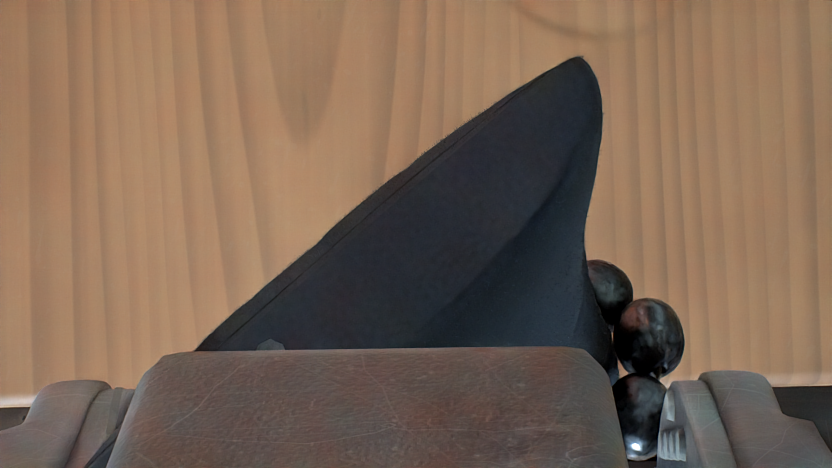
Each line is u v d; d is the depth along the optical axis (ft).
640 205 1.118
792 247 1.108
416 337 0.490
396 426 0.312
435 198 0.509
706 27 1.118
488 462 0.299
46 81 1.154
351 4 1.139
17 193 1.153
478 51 1.130
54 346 1.147
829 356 1.104
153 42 1.149
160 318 1.142
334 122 1.137
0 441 0.522
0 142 1.156
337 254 0.504
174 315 1.141
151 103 1.148
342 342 0.491
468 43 1.131
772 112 1.113
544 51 1.127
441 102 1.131
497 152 0.514
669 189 1.116
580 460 0.299
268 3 1.143
